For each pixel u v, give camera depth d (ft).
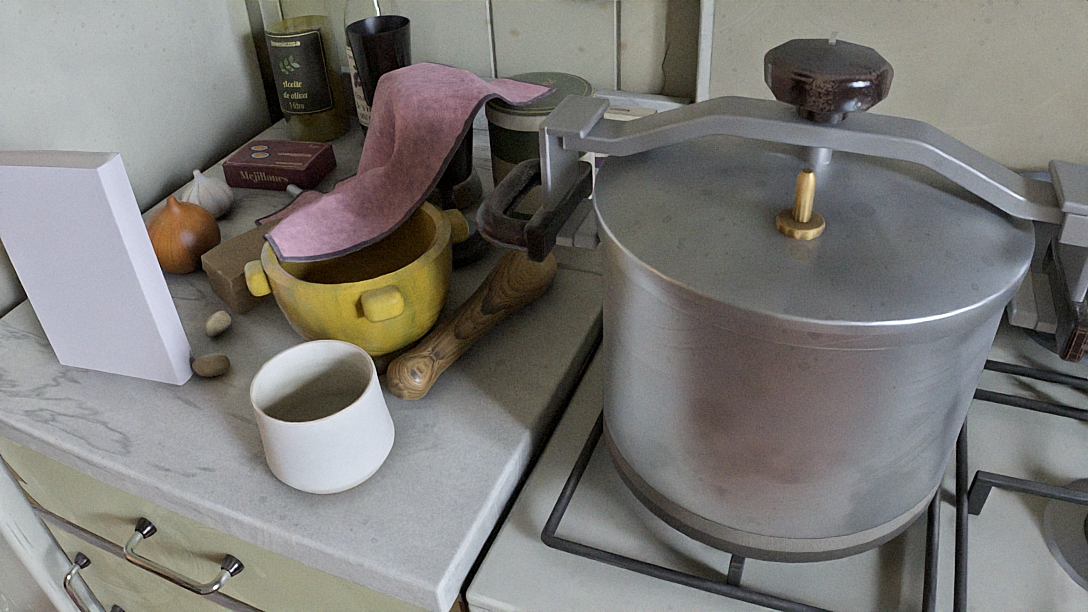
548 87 2.302
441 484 1.683
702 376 1.231
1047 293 1.297
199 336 2.144
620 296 1.338
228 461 1.760
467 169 2.228
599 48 2.830
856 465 1.244
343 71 3.224
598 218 1.318
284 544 1.615
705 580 1.474
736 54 2.539
